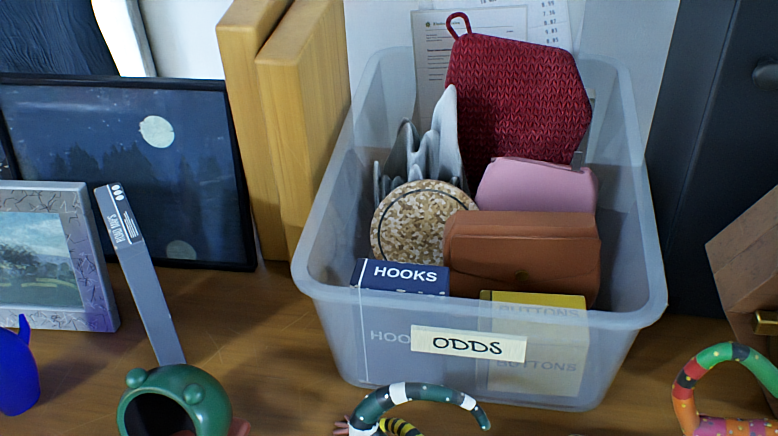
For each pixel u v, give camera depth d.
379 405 0.422
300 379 0.522
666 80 0.603
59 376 0.533
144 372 0.445
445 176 0.588
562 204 0.530
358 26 0.831
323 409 0.502
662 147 0.585
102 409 0.510
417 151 0.599
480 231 0.495
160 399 0.482
